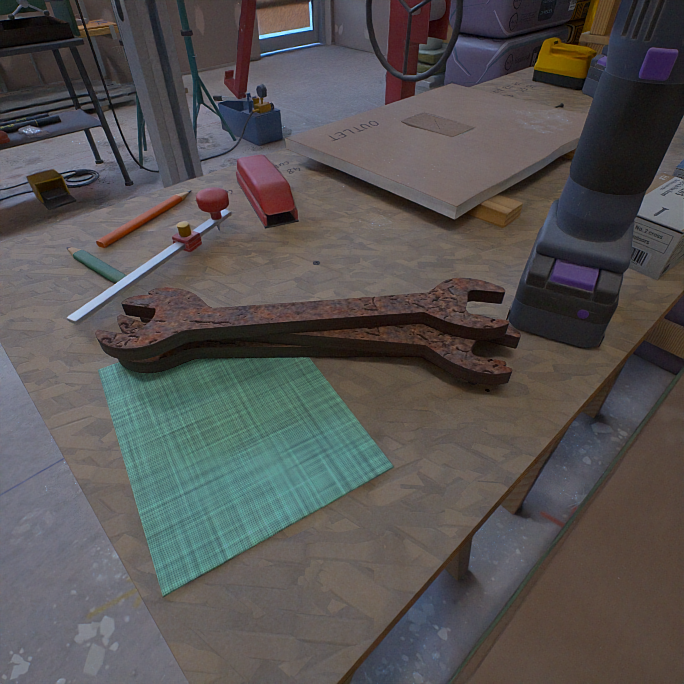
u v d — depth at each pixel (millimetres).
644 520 592
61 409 344
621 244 357
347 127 689
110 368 372
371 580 254
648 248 450
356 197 596
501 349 387
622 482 631
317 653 229
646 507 604
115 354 338
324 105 3550
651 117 294
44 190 2445
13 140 2186
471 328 350
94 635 949
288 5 4792
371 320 363
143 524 277
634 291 444
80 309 406
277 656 229
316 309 365
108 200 2401
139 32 1330
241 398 348
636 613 514
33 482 1208
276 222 546
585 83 910
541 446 317
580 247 355
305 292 448
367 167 580
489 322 354
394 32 1446
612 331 402
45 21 2236
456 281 394
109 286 458
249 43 1390
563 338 386
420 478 300
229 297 443
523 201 583
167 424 331
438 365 353
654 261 450
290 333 363
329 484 295
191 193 610
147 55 1373
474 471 303
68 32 2084
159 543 268
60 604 993
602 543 571
